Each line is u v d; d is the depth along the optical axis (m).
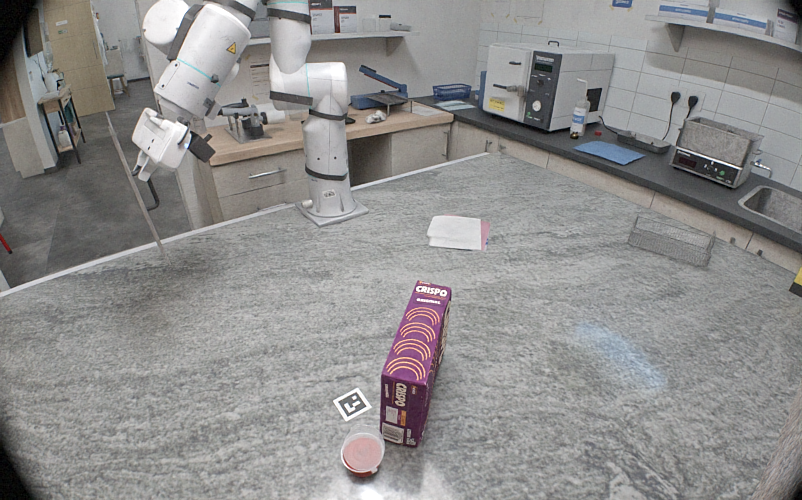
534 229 1.174
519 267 1.003
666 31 1.661
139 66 8.909
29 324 0.771
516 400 0.665
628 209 1.307
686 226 1.216
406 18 2.234
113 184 3.541
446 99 2.428
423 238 1.117
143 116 0.719
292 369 0.713
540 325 0.823
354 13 1.923
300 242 1.087
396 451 0.584
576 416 0.637
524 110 1.908
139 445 0.566
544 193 1.399
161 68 1.640
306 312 0.844
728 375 0.701
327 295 0.894
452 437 0.606
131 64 8.781
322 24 1.863
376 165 2.221
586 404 0.657
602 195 1.398
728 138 1.305
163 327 0.791
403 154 2.098
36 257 2.470
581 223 1.212
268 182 1.732
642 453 0.576
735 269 1.011
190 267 0.975
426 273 0.974
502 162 1.662
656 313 0.858
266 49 1.883
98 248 2.584
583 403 0.659
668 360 0.739
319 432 0.608
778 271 1.006
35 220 2.932
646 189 1.435
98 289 0.888
